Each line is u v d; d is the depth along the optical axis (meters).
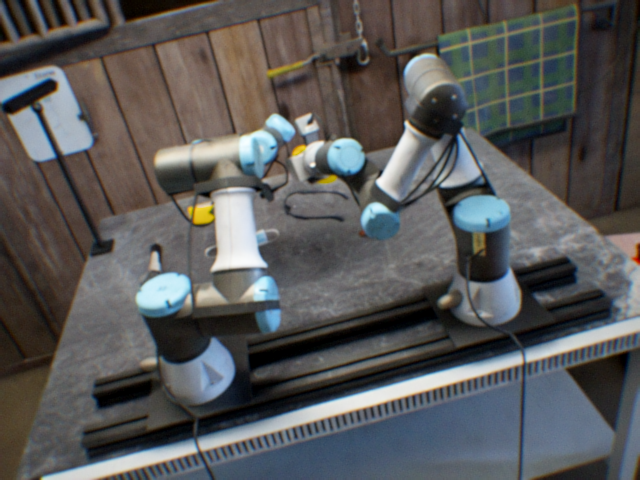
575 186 2.371
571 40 1.893
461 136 0.900
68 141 1.797
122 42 1.681
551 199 1.349
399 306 1.065
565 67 1.940
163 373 0.944
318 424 0.931
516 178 1.465
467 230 0.893
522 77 1.932
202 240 1.493
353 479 1.356
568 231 1.227
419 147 0.853
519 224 1.284
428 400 0.954
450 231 1.312
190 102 1.821
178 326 0.861
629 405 1.156
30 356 2.279
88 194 1.909
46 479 0.917
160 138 1.860
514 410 1.437
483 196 0.935
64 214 1.929
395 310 1.051
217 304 0.850
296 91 1.869
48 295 2.072
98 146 1.832
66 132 1.781
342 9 1.821
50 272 2.031
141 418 0.942
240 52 1.769
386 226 0.906
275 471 1.416
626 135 2.287
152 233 1.580
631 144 2.310
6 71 1.657
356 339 1.056
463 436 1.401
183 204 1.702
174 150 0.910
